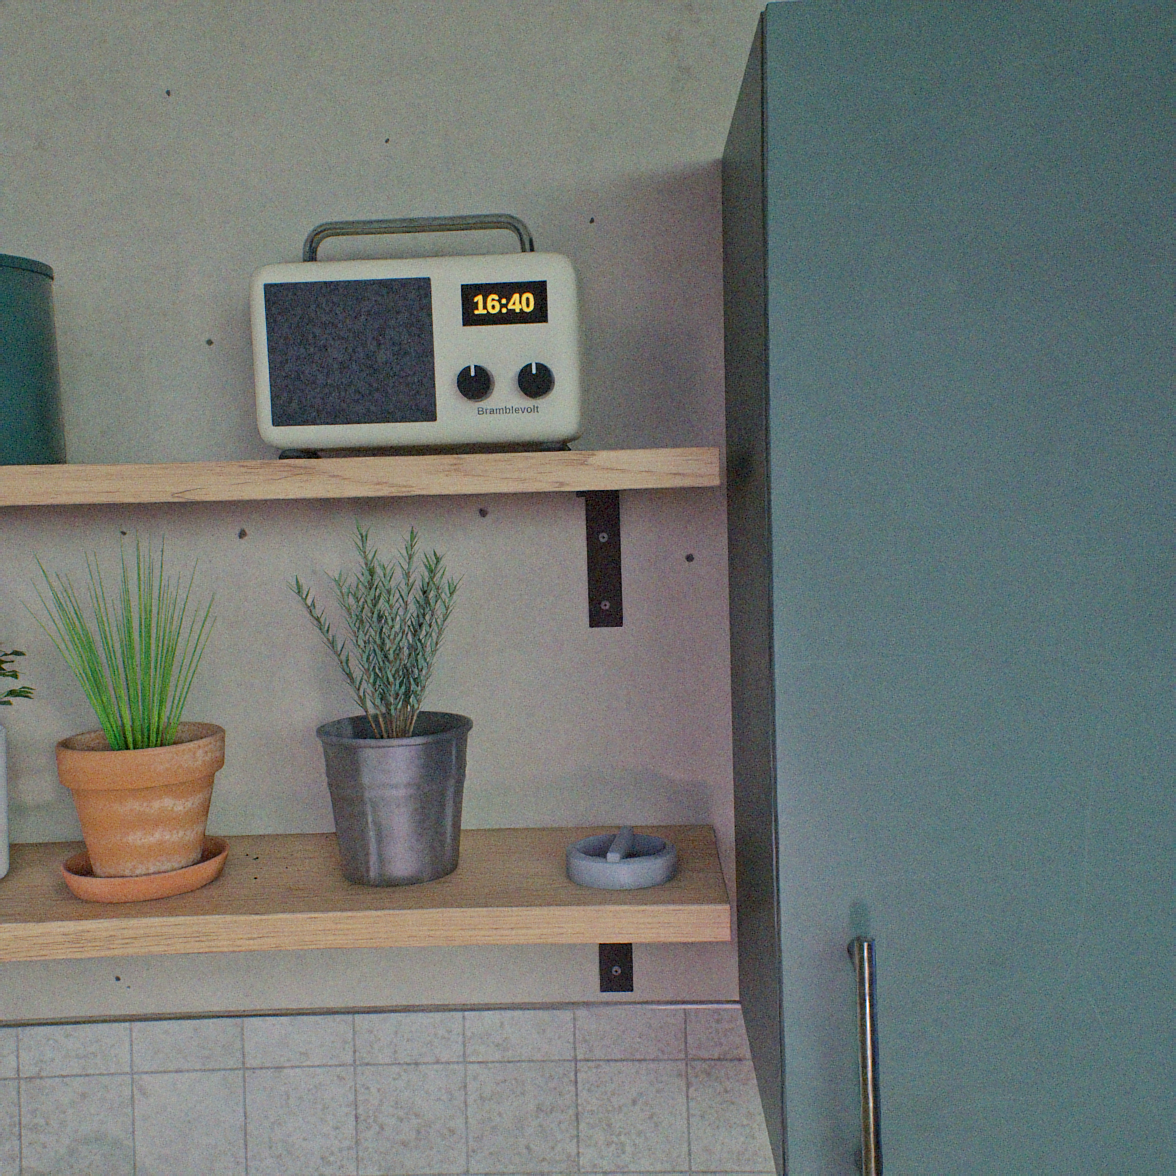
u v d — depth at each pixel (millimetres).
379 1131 1179
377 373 992
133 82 1124
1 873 1057
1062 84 756
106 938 953
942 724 788
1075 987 797
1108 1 752
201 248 1133
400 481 918
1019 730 786
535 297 975
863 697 788
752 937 997
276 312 996
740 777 1063
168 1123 1186
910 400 773
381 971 1178
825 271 769
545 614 1146
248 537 1151
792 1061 808
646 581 1140
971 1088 805
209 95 1122
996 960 798
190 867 1000
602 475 912
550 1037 1166
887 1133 809
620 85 1108
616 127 1111
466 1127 1176
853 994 803
